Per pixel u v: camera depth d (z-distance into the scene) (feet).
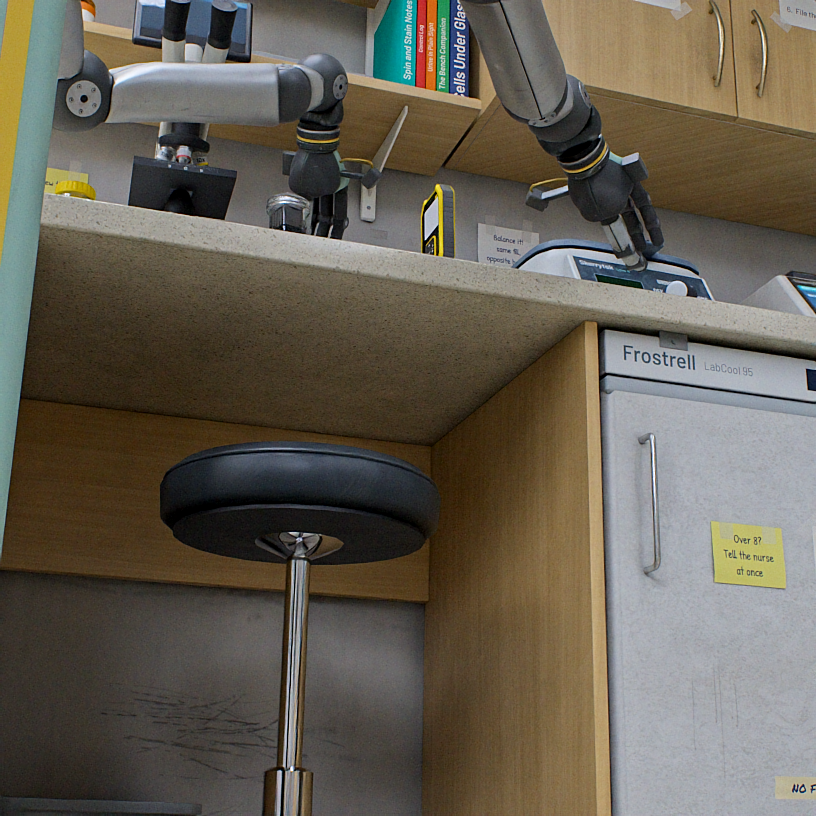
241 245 4.694
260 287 4.968
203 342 5.541
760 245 8.148
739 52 7.109
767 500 5.211
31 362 5.830
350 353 5.625
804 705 4.990
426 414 6.411
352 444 6.788
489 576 5.885
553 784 4.982
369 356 5.655
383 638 6.637
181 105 5.117
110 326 5.390
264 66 5.319
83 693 6.102
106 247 4.660
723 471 5.185
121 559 6.241
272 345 5.556
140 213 4.607
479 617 5.947
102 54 6.383
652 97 6.825
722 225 8.100
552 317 5.184
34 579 6.183
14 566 6.076
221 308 5.177
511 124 7.090
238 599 6.461
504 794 5.432
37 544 6.138
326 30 7.604
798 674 5.022
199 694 6.267
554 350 5.458
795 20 7.307
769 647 5.017
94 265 4.811
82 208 4.544
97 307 5.197
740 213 8.025
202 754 6.190
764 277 8.084
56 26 2.830
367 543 4.942
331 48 7.578
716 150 7.304
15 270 2.612
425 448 6.912
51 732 6.007
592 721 4.724
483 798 5.651
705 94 6.945
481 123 7.088
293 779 4.581
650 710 4.782
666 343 5.273
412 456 6.875
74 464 6.303
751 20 7.206
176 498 4.650
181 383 6.055
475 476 6.213
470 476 6.281
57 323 5.372
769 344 5.407
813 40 7.309
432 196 5.201
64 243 4.636
